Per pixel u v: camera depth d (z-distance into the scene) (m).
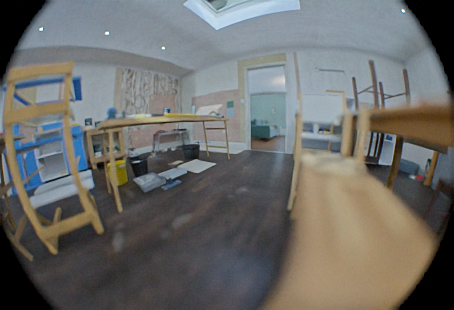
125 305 0.158
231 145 3.259
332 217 0.186
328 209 0.213
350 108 1.556
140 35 1.302
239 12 1.271
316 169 0.434
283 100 6.148
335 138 0.684
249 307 0.239
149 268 0.383
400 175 0.777
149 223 0.703
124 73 2.152
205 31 1.579
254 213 0.843
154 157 2.539
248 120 2.898
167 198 1.040
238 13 1.285
